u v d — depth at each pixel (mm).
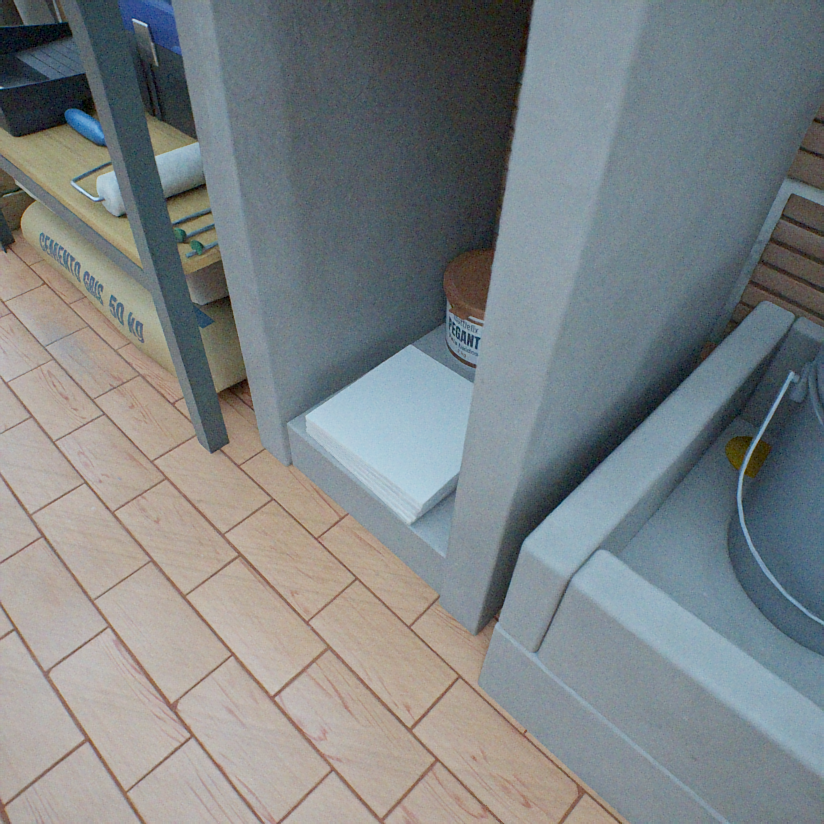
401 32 625
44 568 772
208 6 476
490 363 462
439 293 944
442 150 772
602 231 363
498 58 754
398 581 786
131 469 882
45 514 825
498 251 401
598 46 290
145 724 658
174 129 943
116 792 612
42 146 891
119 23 519
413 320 931
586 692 538
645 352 597
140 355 1040
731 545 656
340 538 824
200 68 526
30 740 639
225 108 534
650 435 568
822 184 624
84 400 965
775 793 425
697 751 465
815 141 609
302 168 629
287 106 577
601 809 626
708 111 385
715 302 713
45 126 923
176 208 788
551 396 461
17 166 871
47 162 858
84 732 648
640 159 348
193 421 882
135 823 595
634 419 736
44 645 707
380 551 814
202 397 833
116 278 988
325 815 611
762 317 699
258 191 605
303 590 772
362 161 684
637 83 298
